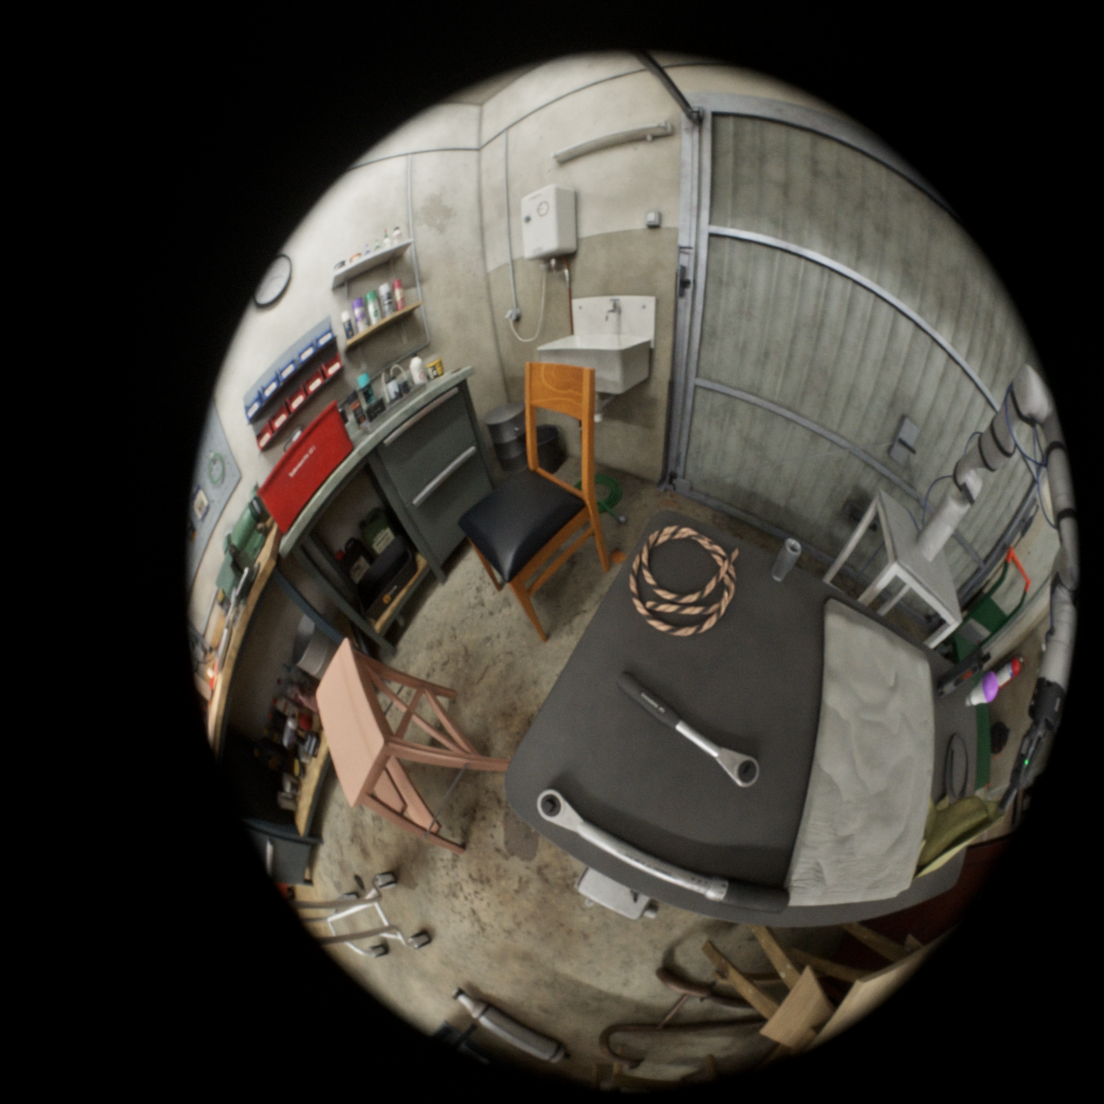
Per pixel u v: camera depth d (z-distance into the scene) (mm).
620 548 1405
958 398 328
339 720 284
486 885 504
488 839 625
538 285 1024
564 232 678
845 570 1284
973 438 340
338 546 846
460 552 1394
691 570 396
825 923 93
